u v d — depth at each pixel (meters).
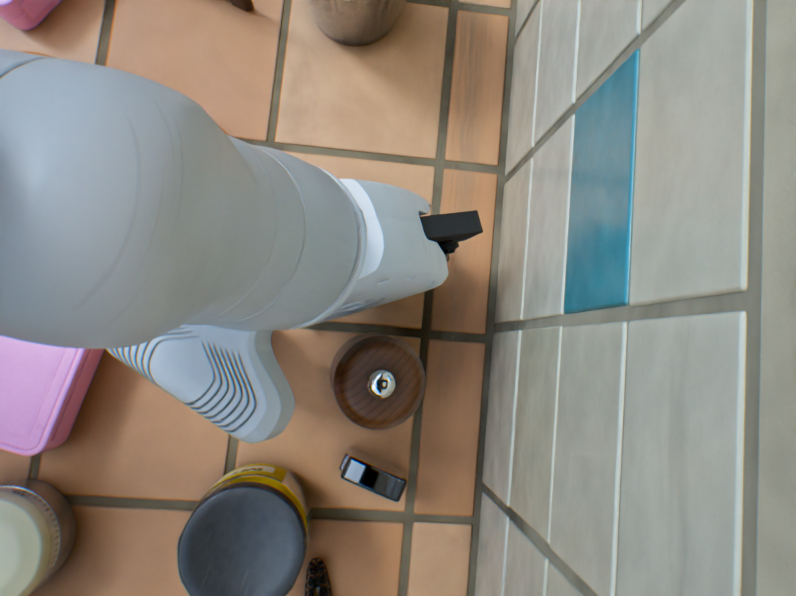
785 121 0.226
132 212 0.207
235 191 0.278
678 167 0.280
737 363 0.224
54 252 0.198
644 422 0.287
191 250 0.236
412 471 0.583
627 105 0.342
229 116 0.603
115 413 0.560
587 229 0.382
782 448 0.212
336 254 0.370
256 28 0.616
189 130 0.230
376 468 0.526
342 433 0.579
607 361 0.334
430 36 0.635
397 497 0.525
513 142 0.598
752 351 0.219
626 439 0.303
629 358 0.309
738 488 0.217
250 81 0.609
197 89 0.603
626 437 0.303
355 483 0.523
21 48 0.590
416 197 0.466
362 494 0.575
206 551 0.468
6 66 0.216
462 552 0.578
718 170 0.248
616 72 0.362
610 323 0.336
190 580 0.464
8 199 0.195
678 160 0.280
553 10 0.506
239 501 0.474
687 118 0.276
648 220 0.304
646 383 0.289
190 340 0.379
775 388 0.214
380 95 0.622
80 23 0.598
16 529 0.486
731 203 0.237
